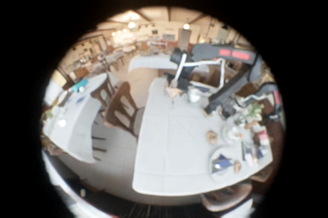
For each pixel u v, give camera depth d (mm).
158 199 782
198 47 129
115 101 470
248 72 112
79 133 475
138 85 1694
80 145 478
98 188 744
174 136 391
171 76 294
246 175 272
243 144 356
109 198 560
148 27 2317
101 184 786
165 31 2678
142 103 1430
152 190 280
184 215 435
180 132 400
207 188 277
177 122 422
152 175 310
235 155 341
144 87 1653
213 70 907
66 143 323
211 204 193
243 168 298
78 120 453
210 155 349
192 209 517
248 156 284
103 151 948
